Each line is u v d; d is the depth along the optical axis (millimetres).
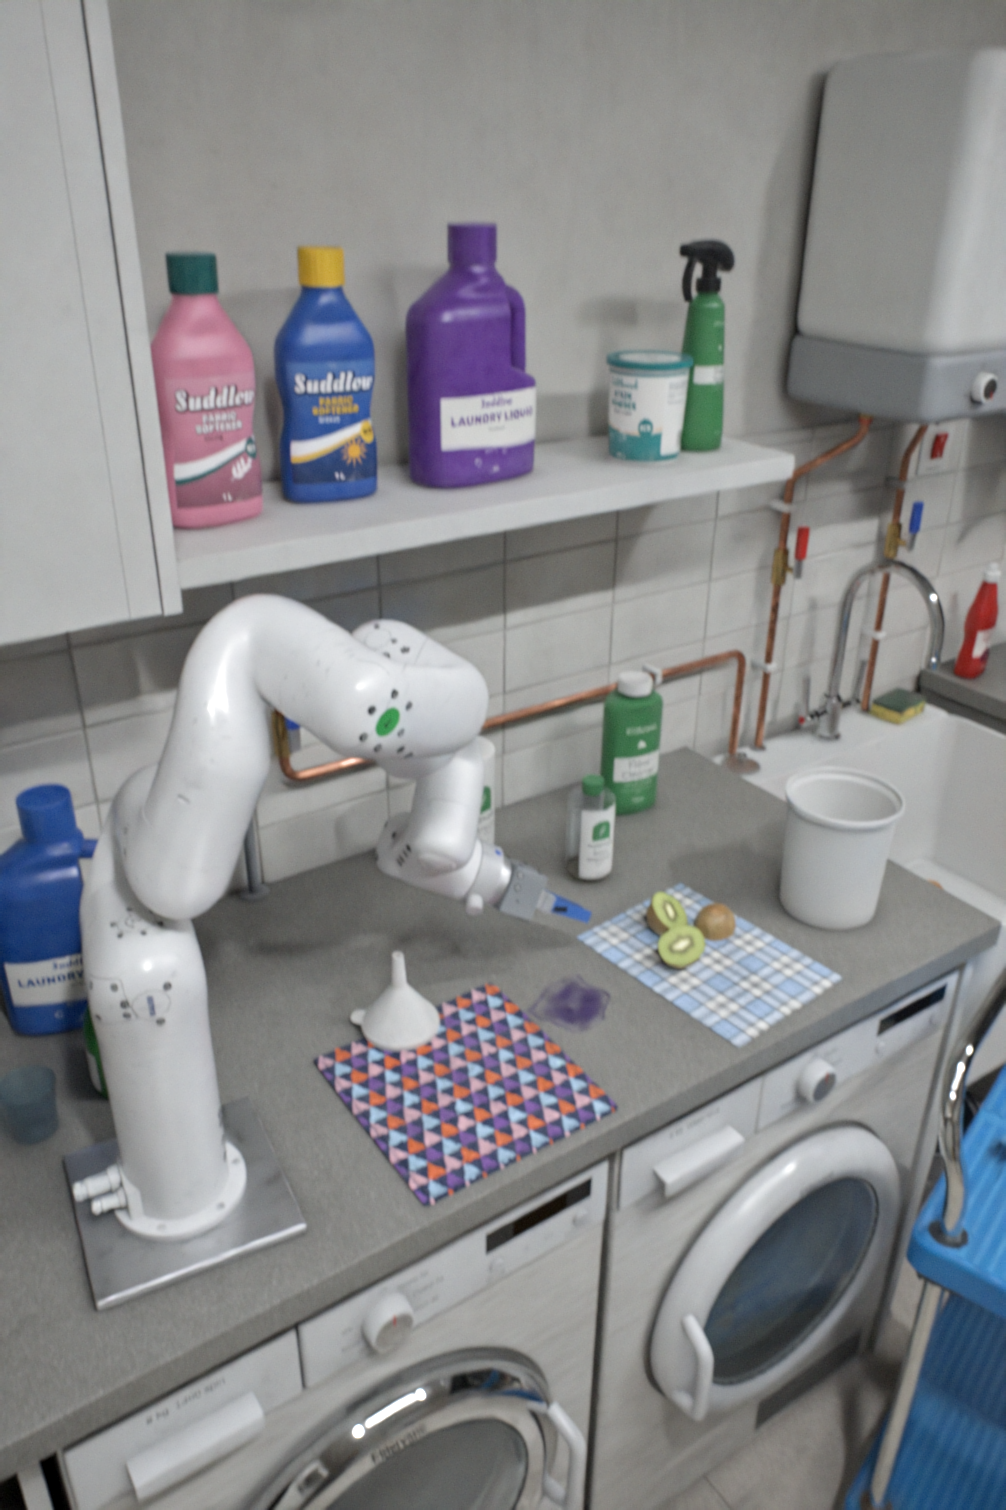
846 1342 1889
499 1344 1302
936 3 1702
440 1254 1169
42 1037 1330
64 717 1370
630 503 1424
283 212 1292
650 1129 1258
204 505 1209
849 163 1602
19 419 943
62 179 894
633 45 1454
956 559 2261
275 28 1215
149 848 928
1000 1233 1324
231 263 1282
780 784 2006
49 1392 949
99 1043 997
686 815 1794
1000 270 1568
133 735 1428
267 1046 1320
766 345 1774
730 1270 1447
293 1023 1356
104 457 992
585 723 1862
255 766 920
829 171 1632
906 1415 1457
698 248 1447
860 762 2117
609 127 1479
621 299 1591
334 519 1261
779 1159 1486
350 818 1668
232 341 1171
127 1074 996
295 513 1280
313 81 1256
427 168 1365
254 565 1174
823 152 1633
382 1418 1178
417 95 1326
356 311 1384
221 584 1416
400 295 1408
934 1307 1364
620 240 1554
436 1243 1122
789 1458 1812
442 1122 1213
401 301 1412
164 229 1230
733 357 1746
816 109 1653
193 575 1142
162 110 1185
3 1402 941
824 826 1462
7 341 916
